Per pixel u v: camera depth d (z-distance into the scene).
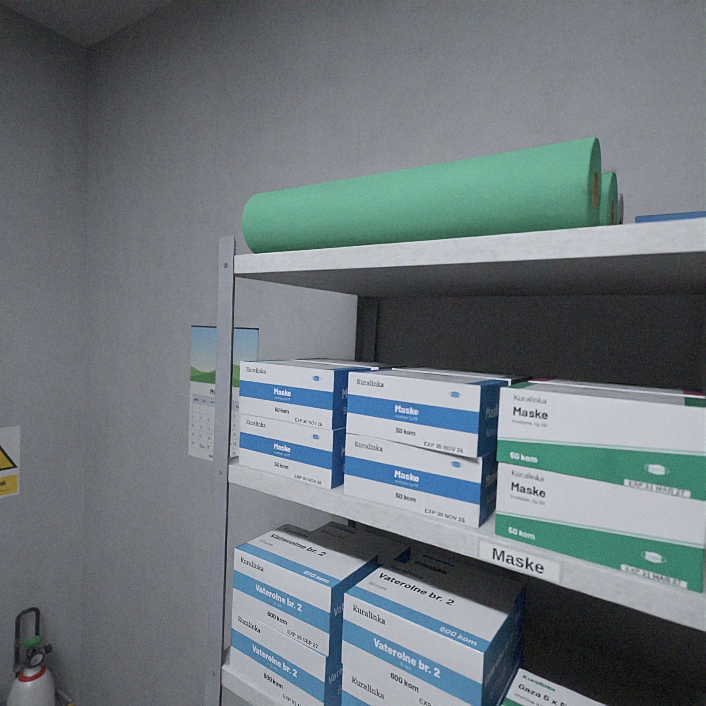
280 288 1.325
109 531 1.837
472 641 0.578
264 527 1.378
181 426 1.582
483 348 1.008
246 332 1.399
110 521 1.832
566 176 0.500
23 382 1.735
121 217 1.750
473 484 0.565
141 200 1.679
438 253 0.569
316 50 1.238
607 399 0.480
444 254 0.565
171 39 1.565
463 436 0.561
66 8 1.623
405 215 0.605
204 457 1.516
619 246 0.464
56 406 1.831
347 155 1.191
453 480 0.578
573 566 0.493
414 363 1.099
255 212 0.744
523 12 0.952
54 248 1.791
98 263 1.844
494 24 0.984
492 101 0.988
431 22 1.060
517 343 0.969
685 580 0.449
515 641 0.759
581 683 0.800
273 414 0.735
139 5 1.586
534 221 0.533
